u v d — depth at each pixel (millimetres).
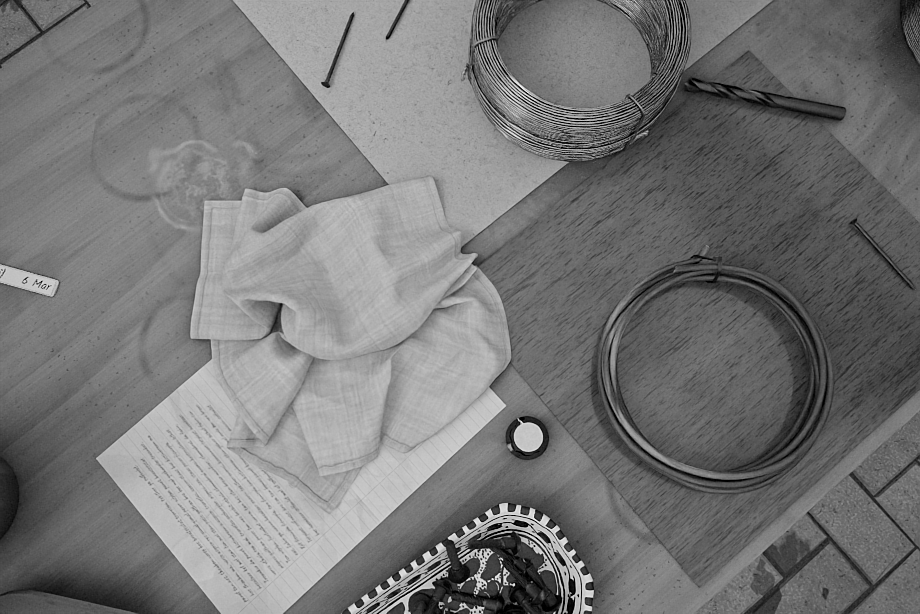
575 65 782
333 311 707
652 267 740
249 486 702
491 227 750
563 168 762
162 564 690
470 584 677
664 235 746
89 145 770
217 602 683
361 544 693
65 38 793
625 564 688
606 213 751
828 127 769
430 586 677
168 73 785
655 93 691
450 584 677
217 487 702
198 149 768
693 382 718
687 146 764
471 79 754
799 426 700
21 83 783
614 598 682
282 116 775
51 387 722
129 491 702
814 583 1447
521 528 681
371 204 729
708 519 694
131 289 740
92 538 695
